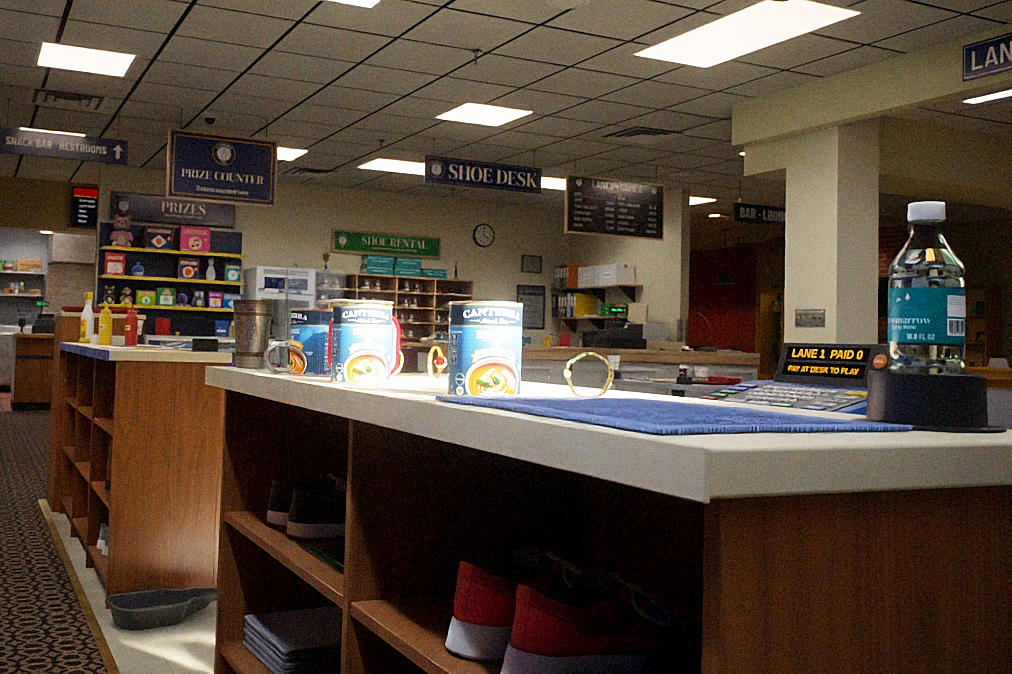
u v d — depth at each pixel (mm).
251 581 1992
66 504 4926
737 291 16743
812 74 6282
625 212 9436
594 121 7779
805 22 5282
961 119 6972
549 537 1453
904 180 7117
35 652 2928
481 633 1095
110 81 7005
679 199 10903
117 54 6297
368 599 1334
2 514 5083
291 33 5766
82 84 7116
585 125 7934
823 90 6351
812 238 6528
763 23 5319
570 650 1006
